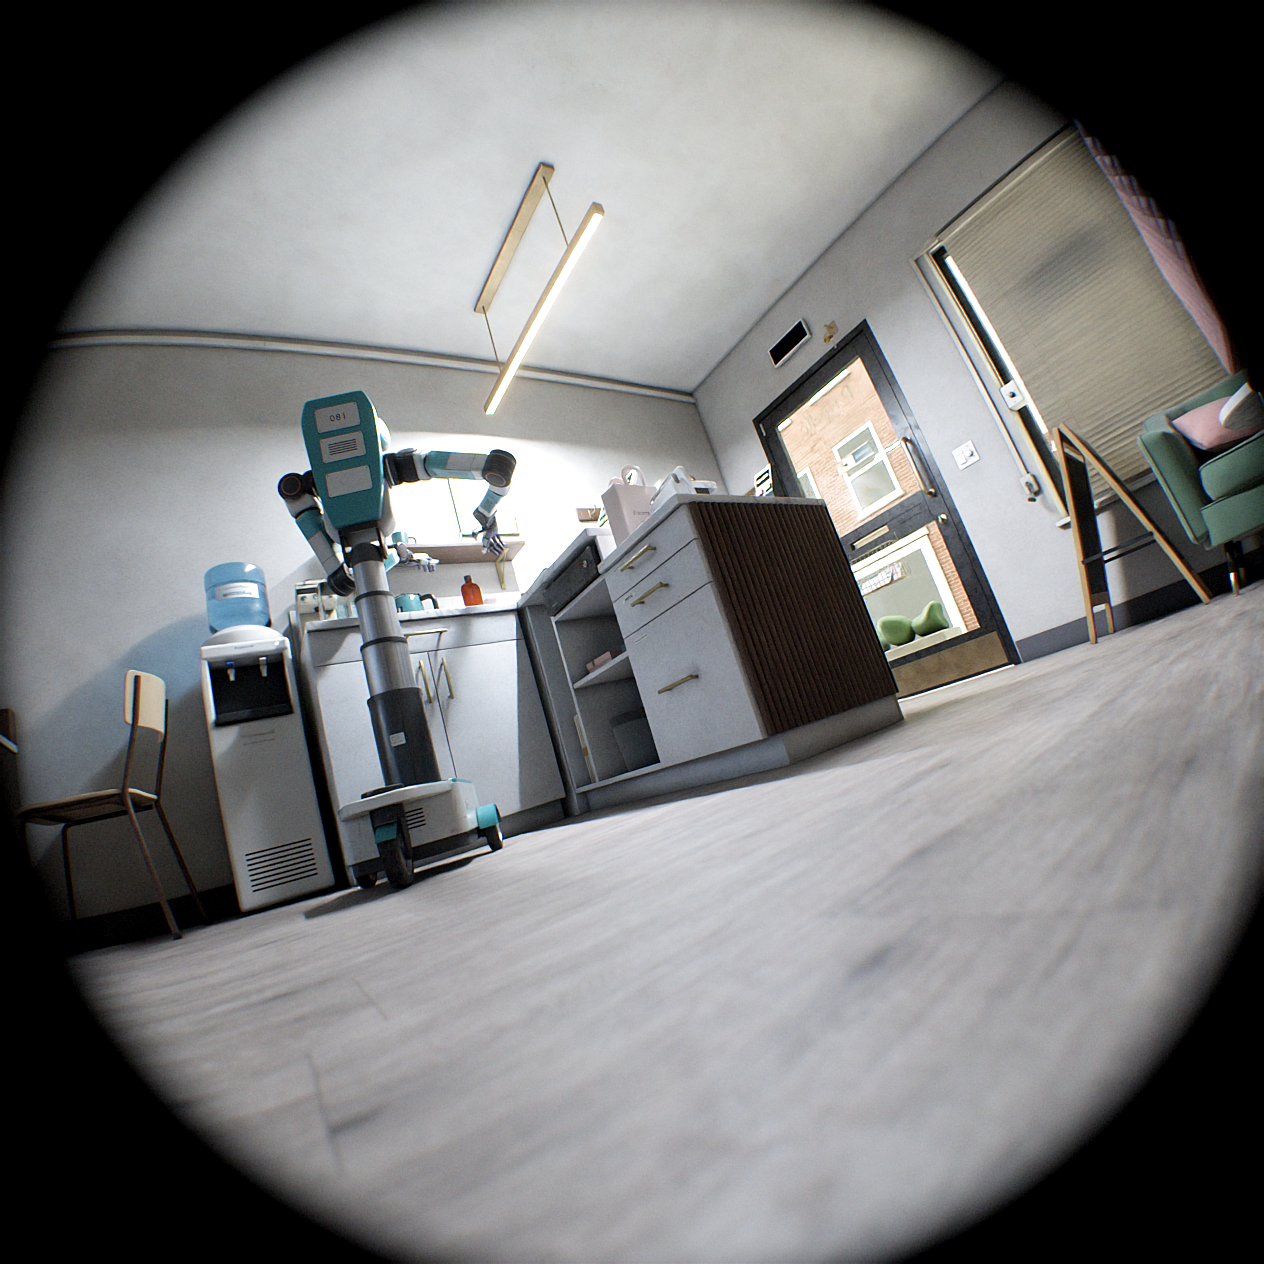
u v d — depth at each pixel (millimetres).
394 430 3001
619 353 3821
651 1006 264
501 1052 255
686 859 618
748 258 3312
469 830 1509
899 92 2409
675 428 4253
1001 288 2678
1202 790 270
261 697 2067
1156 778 324
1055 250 2447
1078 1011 148
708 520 1562
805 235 3241
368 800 1275
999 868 289
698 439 4356
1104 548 2476
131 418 2287
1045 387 2618
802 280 3570
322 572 2566
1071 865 255
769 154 2646
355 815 1328
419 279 2786
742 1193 126
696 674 1588
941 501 3087
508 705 2269
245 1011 448
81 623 1970
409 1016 344
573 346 3625
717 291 3516
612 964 344
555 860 979
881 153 2770
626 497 1872
